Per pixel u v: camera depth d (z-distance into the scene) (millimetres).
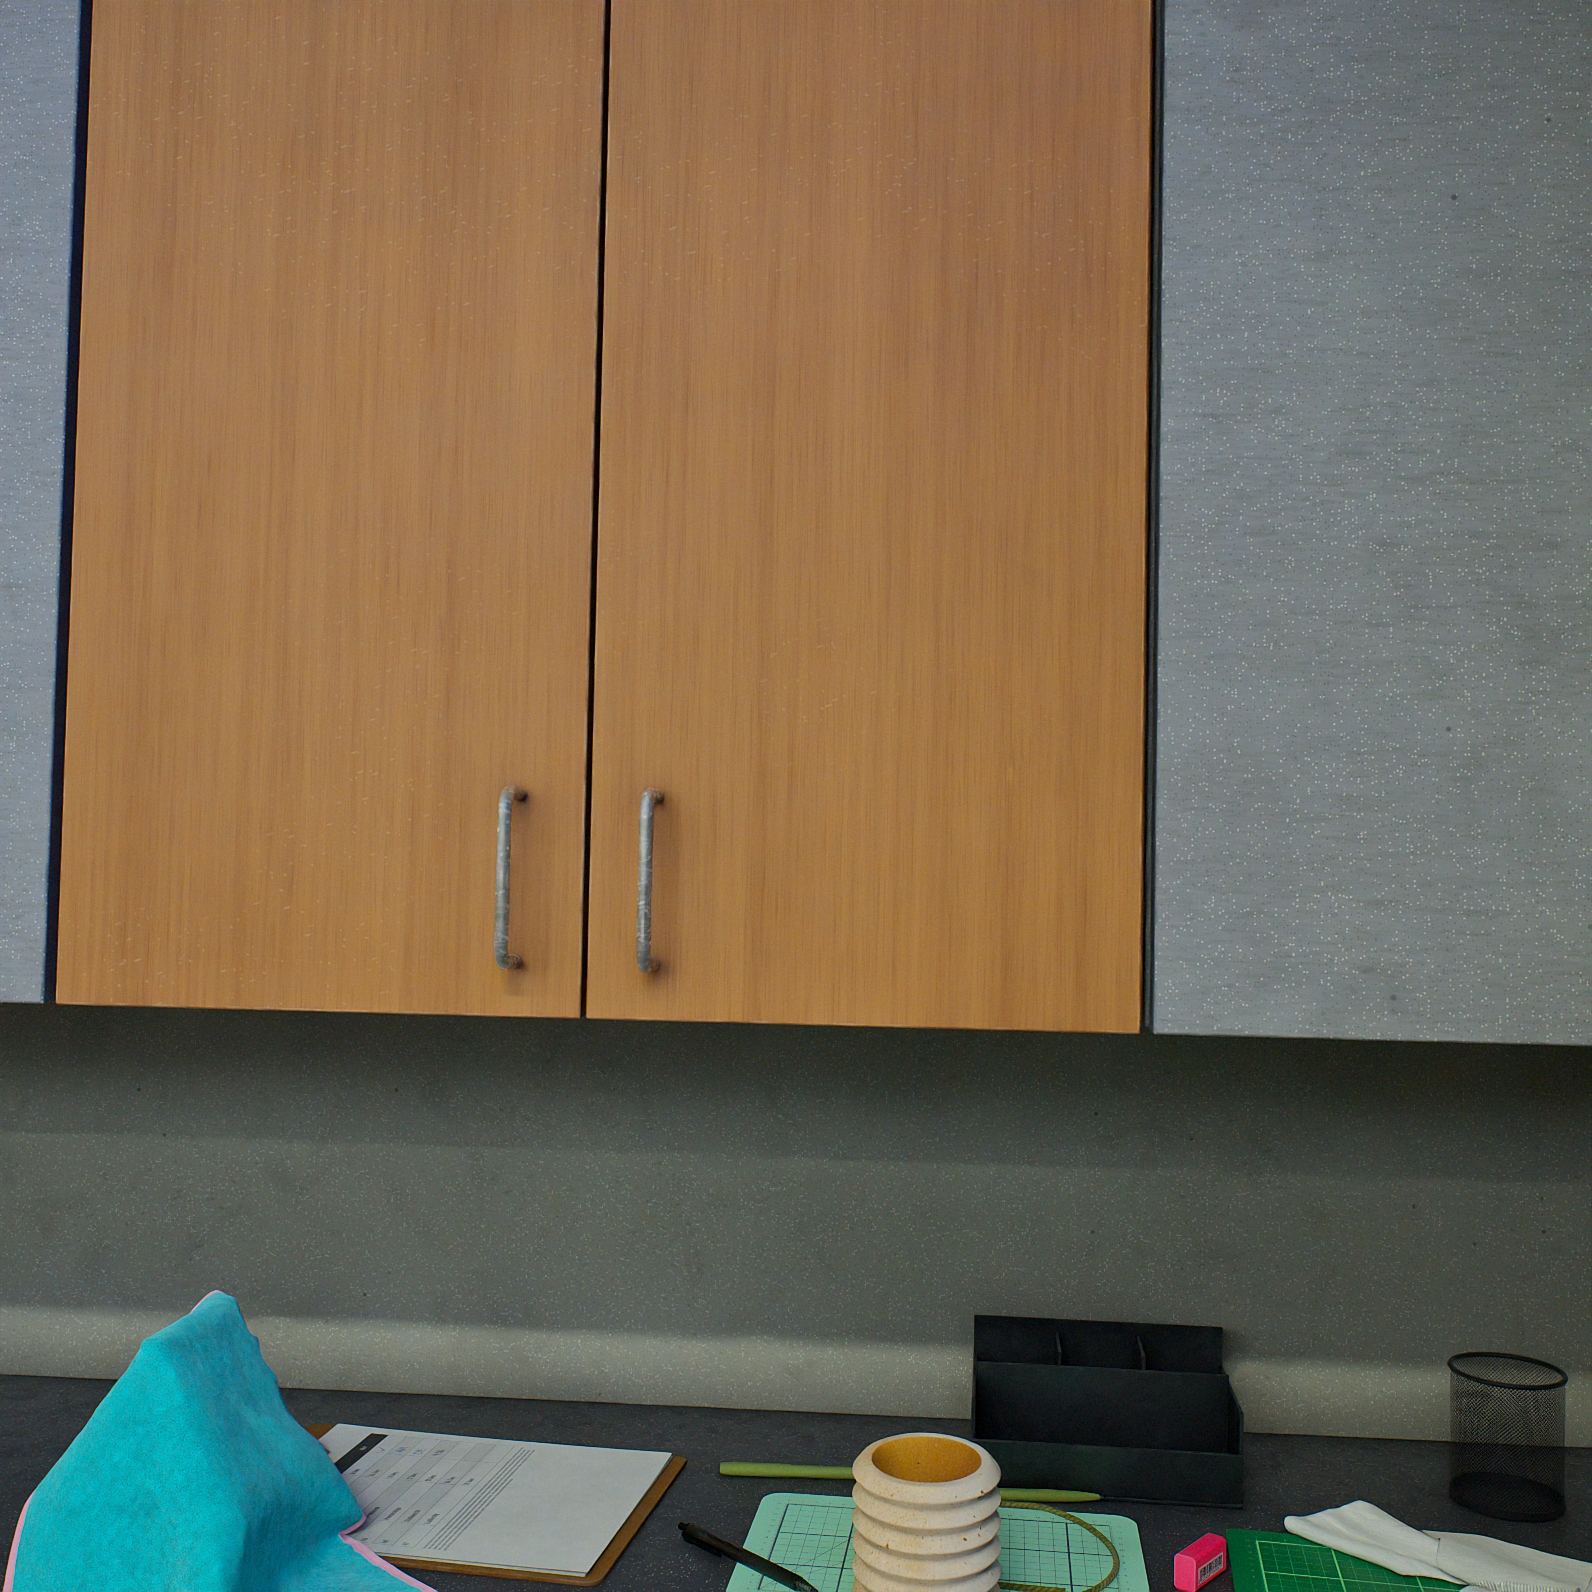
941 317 927
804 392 932
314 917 942
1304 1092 1360
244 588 954
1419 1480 1254
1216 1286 1359
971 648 919
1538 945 888
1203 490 912
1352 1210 1353
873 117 935
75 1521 953
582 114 949
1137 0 926
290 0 966
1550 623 894
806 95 939
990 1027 910
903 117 934
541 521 941
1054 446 919
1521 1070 1347
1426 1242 1348
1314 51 917
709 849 926
